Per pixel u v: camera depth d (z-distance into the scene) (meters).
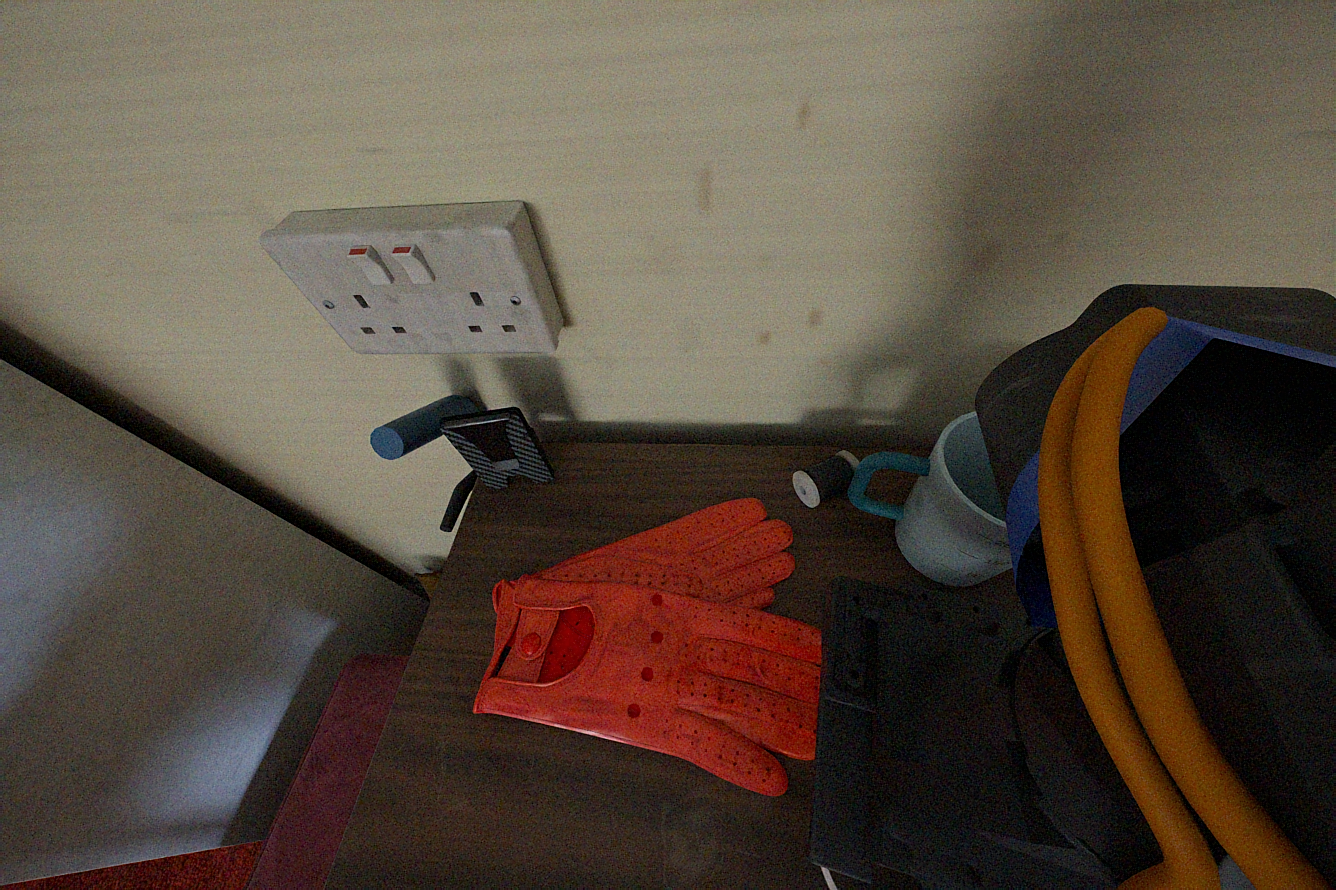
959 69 0.186
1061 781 0.098
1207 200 0.218
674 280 0.278
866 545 0.311
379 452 0.301
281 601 0.588
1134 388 0.088
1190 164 0.206
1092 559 0.067
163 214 0.269
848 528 0.319
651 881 0.221
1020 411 0.123
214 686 0.510
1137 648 0.059
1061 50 0.178
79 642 0.401
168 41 0.199
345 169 0.239
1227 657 0.056
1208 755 0.052
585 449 0.379
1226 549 0.053
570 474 0.366
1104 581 0.064
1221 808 0.050
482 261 0.241
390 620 0.786
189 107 0.220
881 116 0.201
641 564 0.305
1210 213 0.223
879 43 0.181
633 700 0.256
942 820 0.143
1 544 0.357
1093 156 0.207
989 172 0.216
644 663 0.263
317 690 0.643
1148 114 0.193
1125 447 0.091
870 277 0.266
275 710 0.582
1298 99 0.185
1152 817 0.068
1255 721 0.053
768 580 0.298
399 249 0.234
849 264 0.260
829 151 0.214
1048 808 0.103
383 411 0.416
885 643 0.173
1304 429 0.076
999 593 0.286
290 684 0.602
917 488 0.270
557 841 0.233
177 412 0.445
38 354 0.388
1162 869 0.071
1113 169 0.211
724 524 0.323
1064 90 0.188
